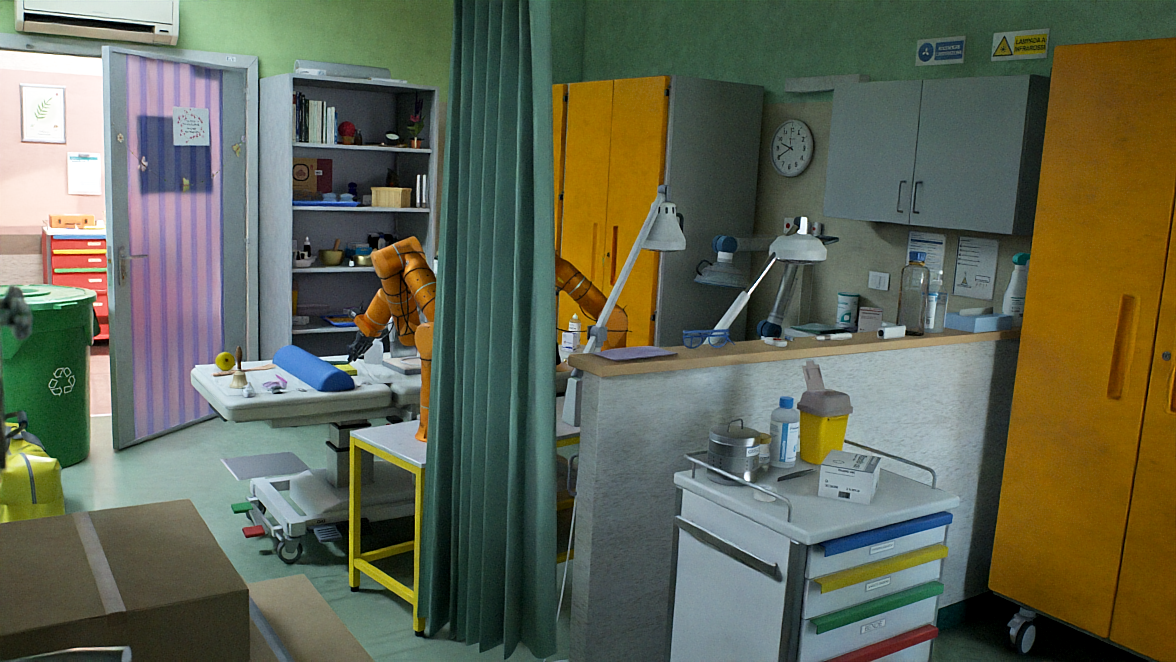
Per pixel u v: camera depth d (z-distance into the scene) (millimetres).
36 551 2080
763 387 2772
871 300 4723
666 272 5028
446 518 2735
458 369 2604
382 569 3802
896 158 4180
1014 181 3716
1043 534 3236
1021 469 3296
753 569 2175
